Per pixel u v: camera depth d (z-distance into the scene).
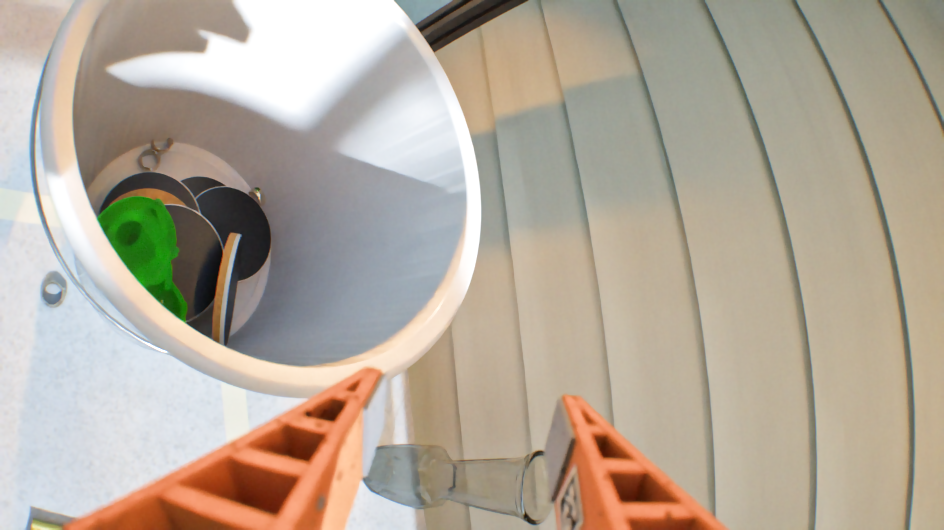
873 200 0.321
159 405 0.313
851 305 0.329
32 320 0.231
